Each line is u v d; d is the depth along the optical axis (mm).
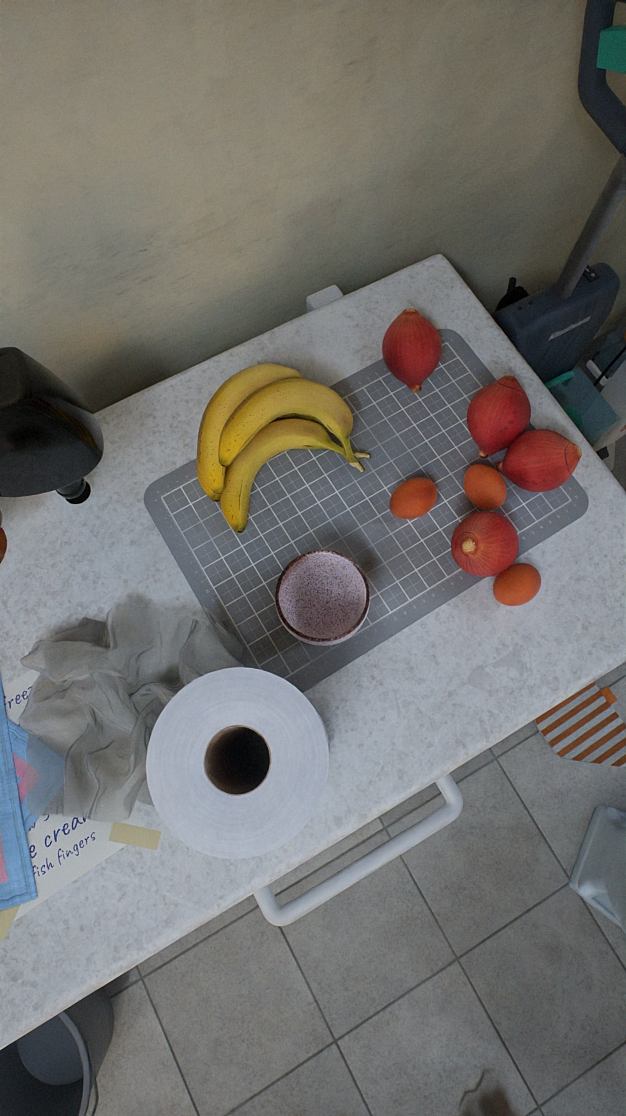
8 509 716
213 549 701
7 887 596
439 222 942
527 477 678
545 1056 1271
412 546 704
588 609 686
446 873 1373
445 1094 1250
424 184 854
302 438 712
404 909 1351
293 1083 1253
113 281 727
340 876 624
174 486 724
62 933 587
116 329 794
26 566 696
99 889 598
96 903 595
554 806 1417
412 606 683
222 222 734
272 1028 1282
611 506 723
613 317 1664
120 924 589
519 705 654
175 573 695
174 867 605
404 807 1414
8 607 681
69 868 603
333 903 1353
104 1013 1226
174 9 518
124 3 497
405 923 1343
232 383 637
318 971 1314
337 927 1339
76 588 689
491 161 882
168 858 607
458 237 1000
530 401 764
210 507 716
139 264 725
